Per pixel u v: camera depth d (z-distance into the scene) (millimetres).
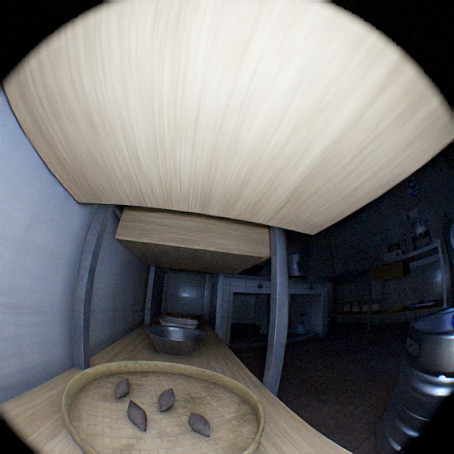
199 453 85
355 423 134
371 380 323
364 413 154
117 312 584
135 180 192
